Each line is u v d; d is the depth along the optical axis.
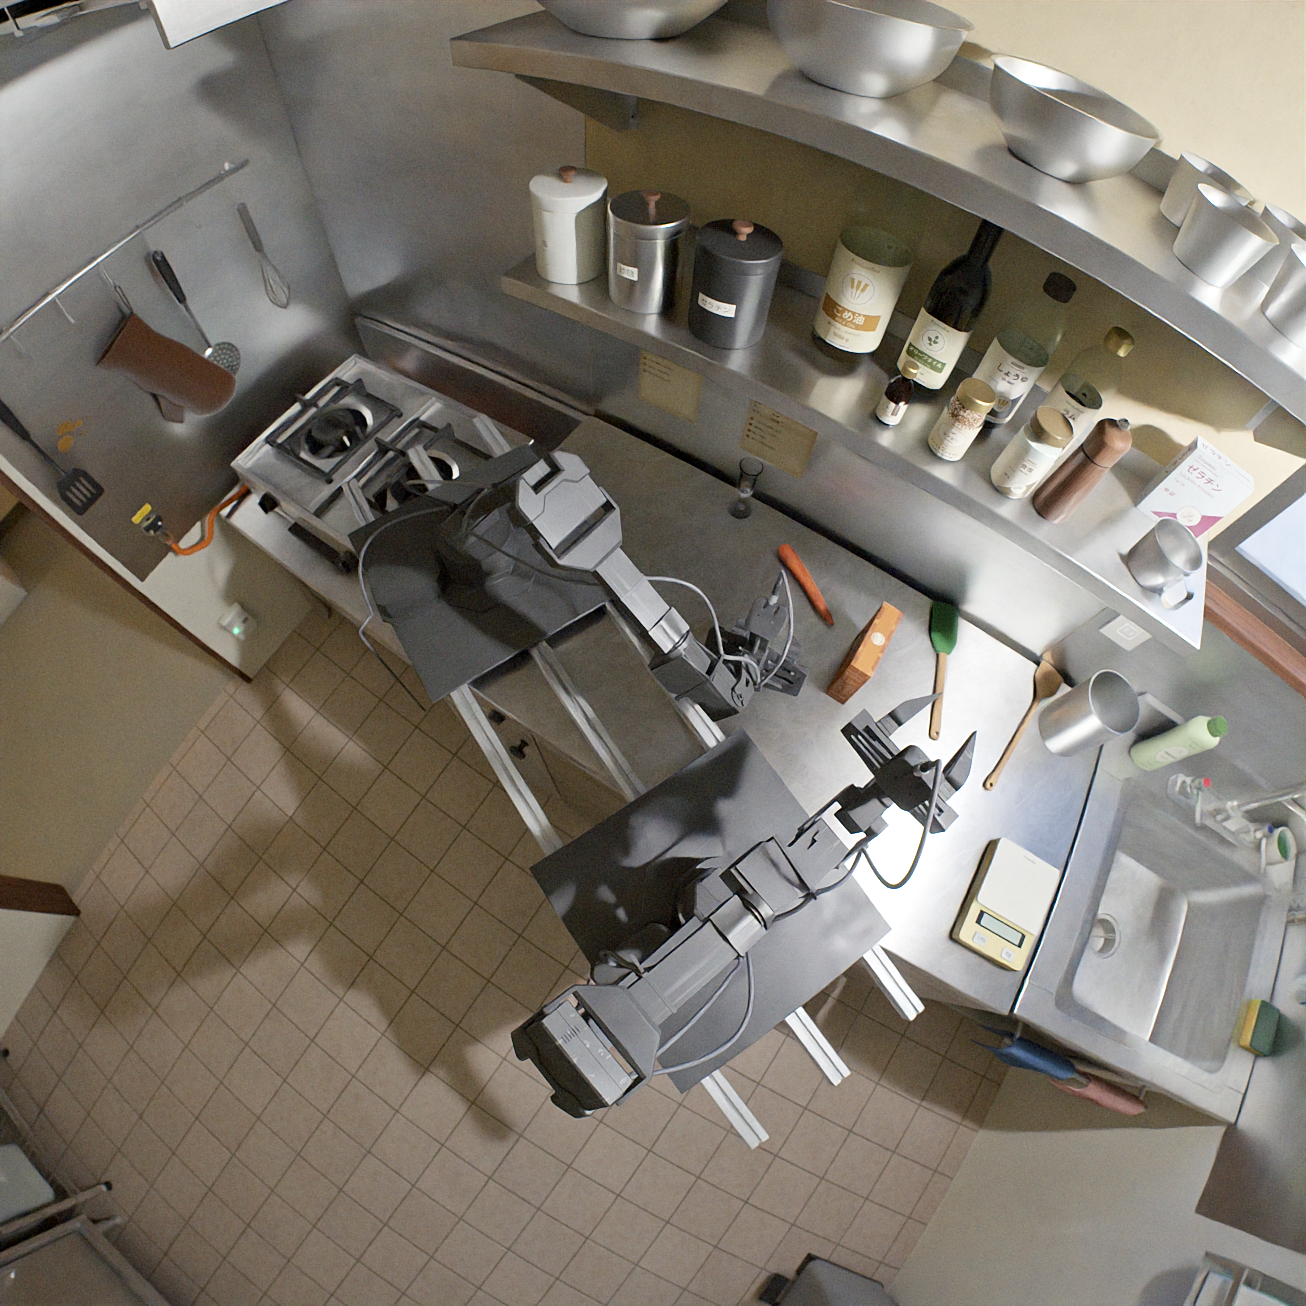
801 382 0.683
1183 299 0.324
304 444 1.274
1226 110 0.323
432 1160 1.272
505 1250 1.182
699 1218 1.247
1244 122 0.320
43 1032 1.250
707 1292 1.155
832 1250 1.208
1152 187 0.413
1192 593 0.540
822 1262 1.159
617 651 1.021
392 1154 1.268
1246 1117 0.684
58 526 0.971
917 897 0.877
